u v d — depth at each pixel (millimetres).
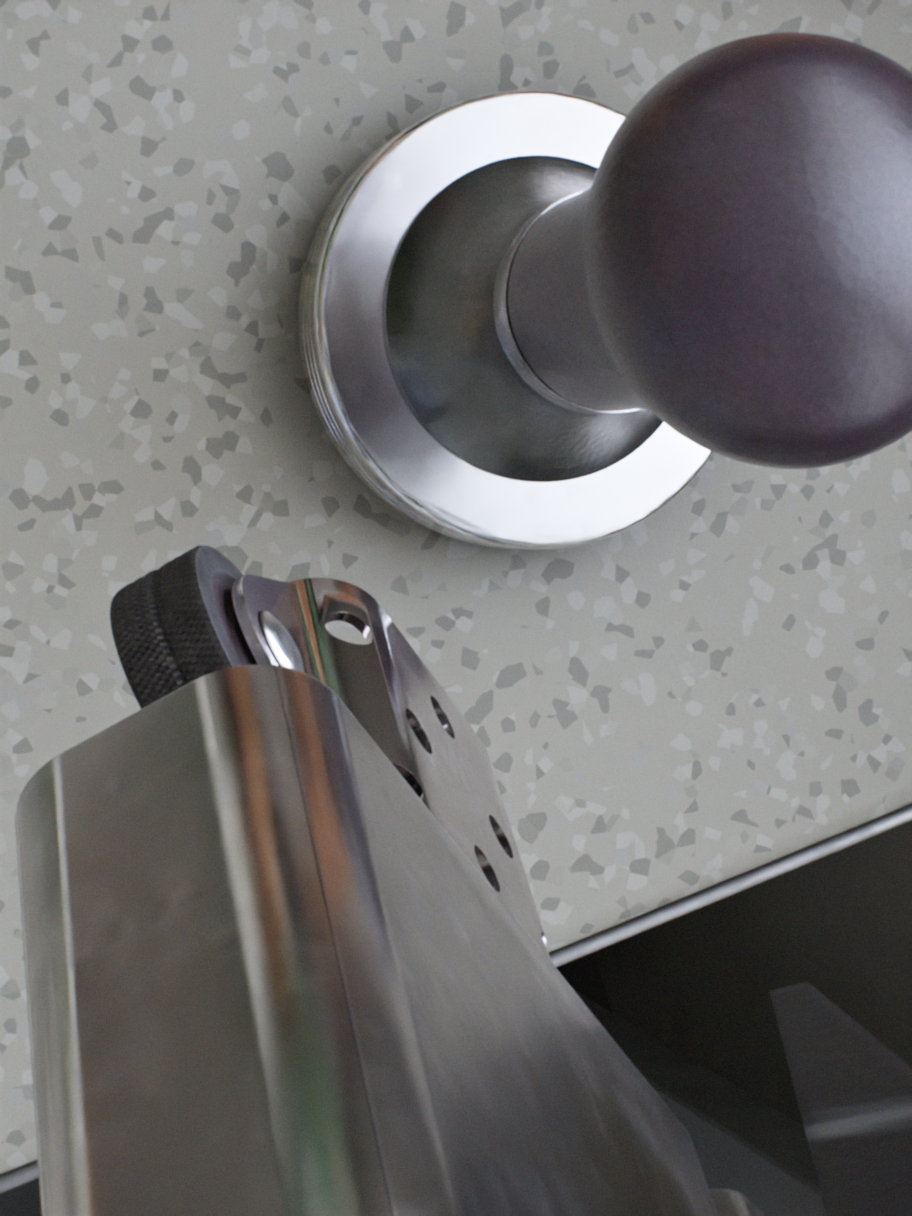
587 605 296
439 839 81
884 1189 70
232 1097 63
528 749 295
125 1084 65
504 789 294
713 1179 840
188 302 280
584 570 296
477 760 102
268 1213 59
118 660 279
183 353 280
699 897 305
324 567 286
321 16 283
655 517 299
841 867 844
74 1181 64
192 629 85
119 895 71
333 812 71
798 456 207
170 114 278
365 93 285
